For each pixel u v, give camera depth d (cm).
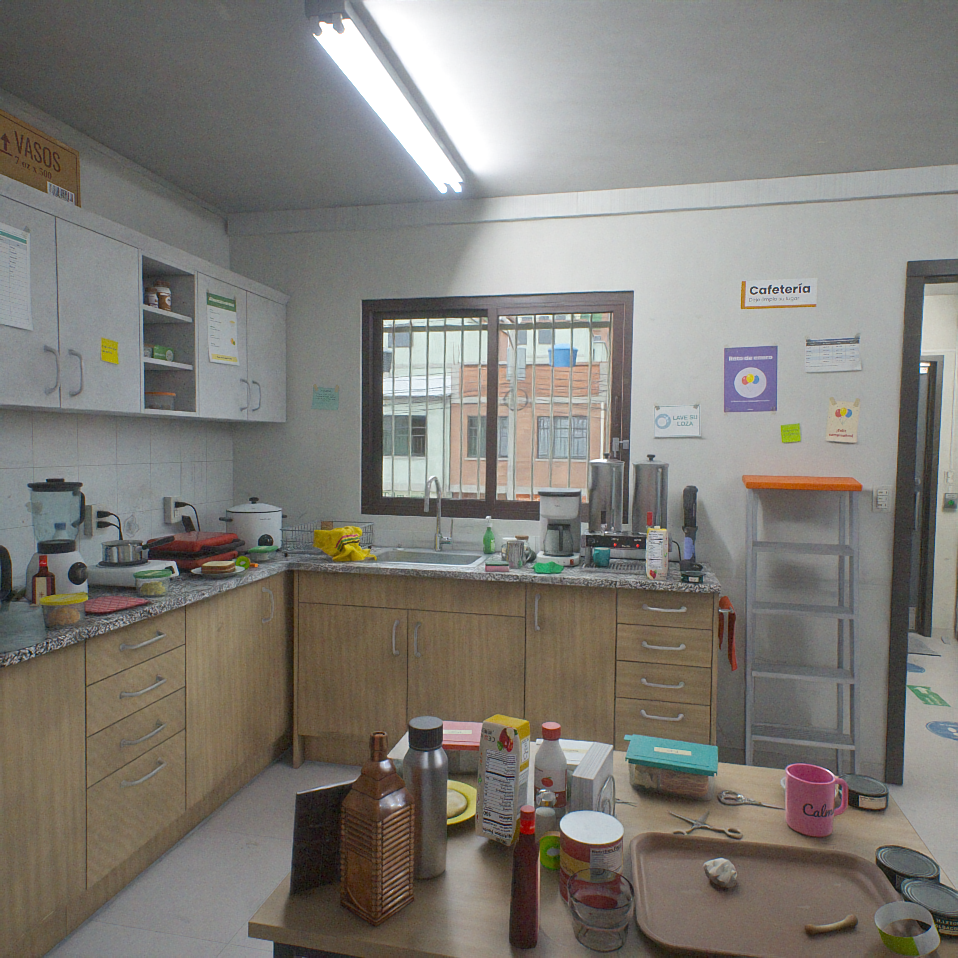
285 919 102.8
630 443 327.0
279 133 267.2
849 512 300.6
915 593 558.3
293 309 360.4
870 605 308.3
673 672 275.8
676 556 324.2
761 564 317.1
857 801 136.4
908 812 285.3
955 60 213.9
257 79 228.0
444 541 337.7
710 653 272.4
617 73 221.1
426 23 196.4
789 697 317.3
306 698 310.7
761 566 317.2
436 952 96.5
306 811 104.9
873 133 262.4
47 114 255.4
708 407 318.8
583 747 150.1
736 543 319.0
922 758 334.9
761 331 312.5
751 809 135.3
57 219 221.7
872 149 276.3
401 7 189.5
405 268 346.5
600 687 282.3
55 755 192.6
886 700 308.8
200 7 191.4
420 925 101.7
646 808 134.9
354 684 305.5
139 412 258.2
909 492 301.6
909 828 130.0
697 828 128.3
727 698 323.1
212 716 261.2
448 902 106.8
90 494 278.5
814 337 308.0
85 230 232.4
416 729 111.7
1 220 203.1
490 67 218.4
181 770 244.7
